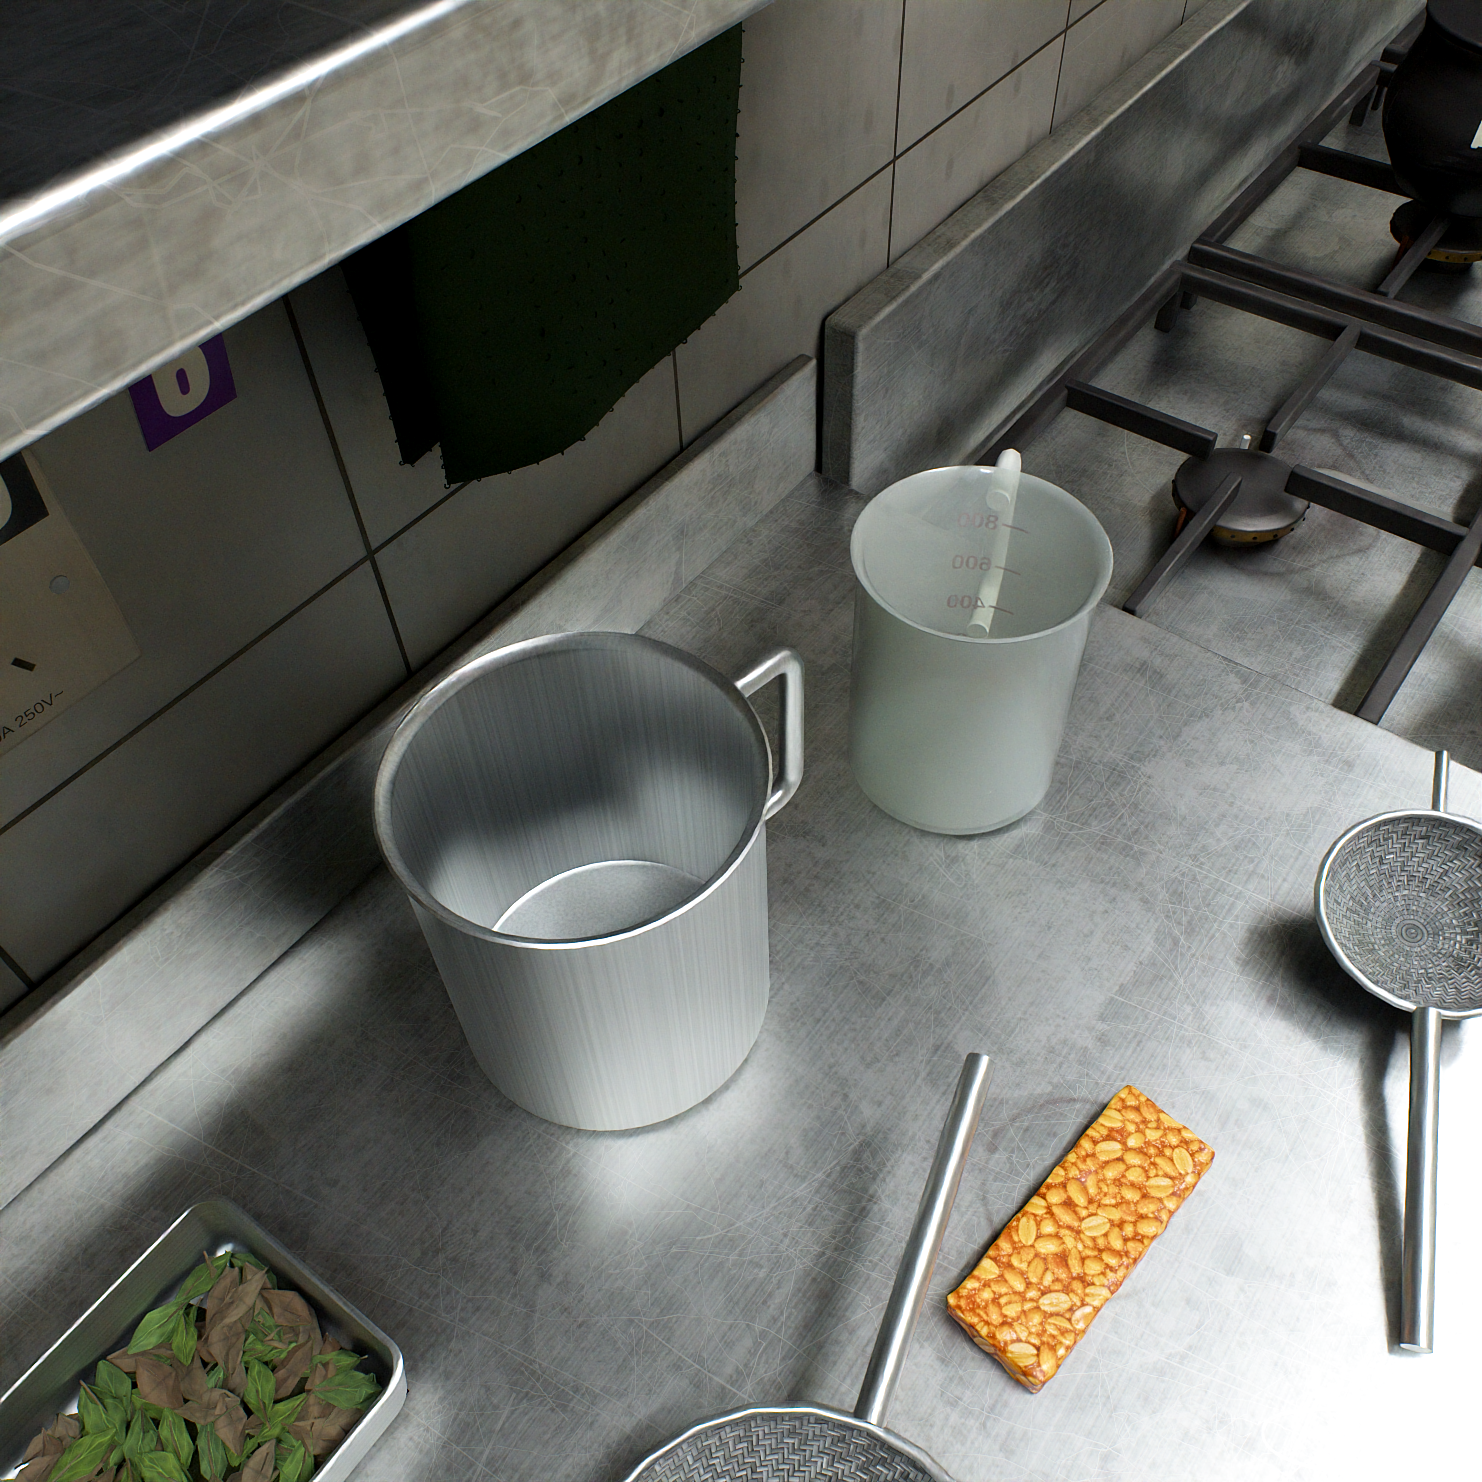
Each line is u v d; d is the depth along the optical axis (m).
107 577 0.456
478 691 0.512
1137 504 0.985
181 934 0.545
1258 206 1.244
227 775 0.547
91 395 0.123
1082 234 0.953
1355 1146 0.537
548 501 0.637
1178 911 0.609
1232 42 1.021
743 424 0.720
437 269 0.403
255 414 0.475
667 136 0.456
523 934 0.606
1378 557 0.942
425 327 0.416
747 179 0.648
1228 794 0.650
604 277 0.468
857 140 0.712
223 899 0.556
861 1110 0.552
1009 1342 0.480
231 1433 0.471
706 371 0.696
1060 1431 0.474
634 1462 0.425
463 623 0.627
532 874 0.612
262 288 0.132
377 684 0.597
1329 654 0.885
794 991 0.588
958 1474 0.466
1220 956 0.593
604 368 0.485
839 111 0.686
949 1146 0.474
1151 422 0.954
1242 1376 0.484
